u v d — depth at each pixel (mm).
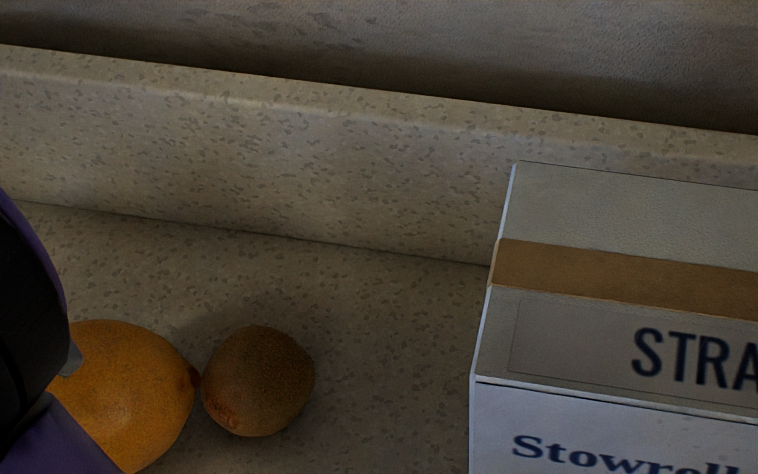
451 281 707
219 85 660
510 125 635
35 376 193
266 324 696
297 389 635
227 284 713
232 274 717
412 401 664
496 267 448
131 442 604
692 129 628
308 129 658
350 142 659
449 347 682
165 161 700
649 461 438
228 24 679
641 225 456
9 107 693
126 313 705
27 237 188
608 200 463
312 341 689
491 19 640
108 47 711
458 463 643
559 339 430
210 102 658
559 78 660
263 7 665
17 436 196
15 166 730
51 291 189
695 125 665
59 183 733
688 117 662
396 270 713
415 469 642
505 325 434
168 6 679
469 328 689
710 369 420
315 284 710
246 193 706
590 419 426
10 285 182
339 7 655
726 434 416
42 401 211
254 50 690
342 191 688
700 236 452
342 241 720
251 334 641
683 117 663
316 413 663
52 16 702
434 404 663
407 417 659
